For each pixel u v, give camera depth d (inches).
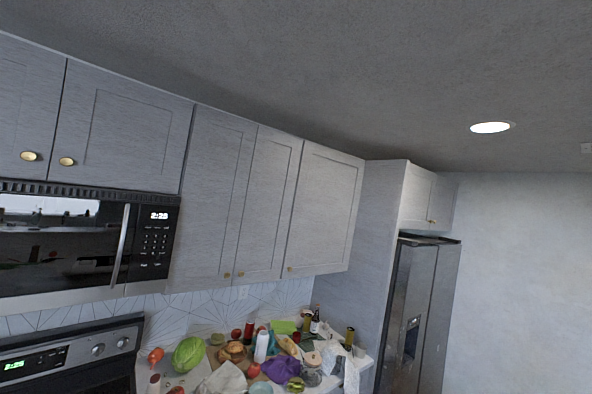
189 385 43.77
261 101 45.74
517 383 68.47
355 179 66.78
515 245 71.92
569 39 21.70
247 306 63.29
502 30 21.40
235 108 51.92
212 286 43.49
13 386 35.54
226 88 41.87
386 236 60.41
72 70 29.82
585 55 23.37
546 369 64.81
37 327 39.35
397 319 57.06
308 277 76.45
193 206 40.11
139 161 35.01
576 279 62.74
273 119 56.05
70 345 39.18
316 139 69.28
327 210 60.91
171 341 52.10
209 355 51.52
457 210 84.83
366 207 66.40
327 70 31.43
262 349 51.02
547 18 19.85
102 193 30.53
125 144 33.79
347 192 65.14
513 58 24.67
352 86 34.78
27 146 28.15
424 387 68.43
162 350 48.30
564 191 66.21
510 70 26.55
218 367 48.56
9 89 27.23
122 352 43.05
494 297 73.99
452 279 75.76
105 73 31.65
